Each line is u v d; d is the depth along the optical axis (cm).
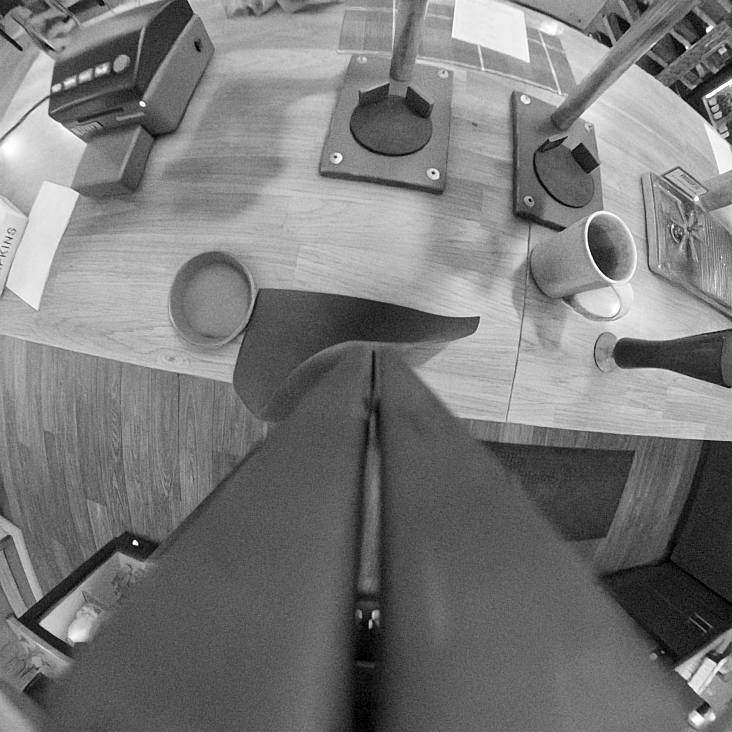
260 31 32.2
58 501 130.5
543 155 33.5
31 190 32.0
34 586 127.8
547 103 33.4
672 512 147.7
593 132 33.9
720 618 70.4
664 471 144.1
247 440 132.3
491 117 35.0
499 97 34.7
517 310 37.0
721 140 36.0
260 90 33.4
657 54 59.4
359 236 35.7
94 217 33.6
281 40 32.6
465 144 35.2
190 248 34.9
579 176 33.8
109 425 129.1
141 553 118.6
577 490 139.8
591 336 37.7
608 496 141.4
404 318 36.2
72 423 128.0
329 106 34.1
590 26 119.4
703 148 36.2
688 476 146.3
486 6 32.6
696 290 35.9
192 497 133.2
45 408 126.5
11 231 29.3
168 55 23.2
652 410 39.0
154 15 16.8
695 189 31.5
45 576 134.0
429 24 33.0
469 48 33.7
